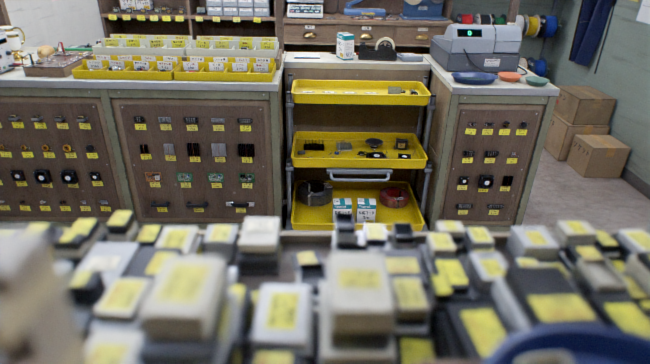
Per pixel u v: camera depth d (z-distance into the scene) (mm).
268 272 793
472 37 1976
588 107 2900
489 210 2127
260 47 2058
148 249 718
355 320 493
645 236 833
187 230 817
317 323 635
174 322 404
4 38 1851
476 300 639
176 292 423
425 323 586
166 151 1939
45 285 268
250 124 1898
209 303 417
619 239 852
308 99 1973
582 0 3242
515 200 2104
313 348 596
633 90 2761
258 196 2068
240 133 1916
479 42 1983
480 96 1851
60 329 286
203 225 2134
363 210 2061
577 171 2911
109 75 1803
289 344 532
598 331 419
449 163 2009
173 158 1966
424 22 3245
